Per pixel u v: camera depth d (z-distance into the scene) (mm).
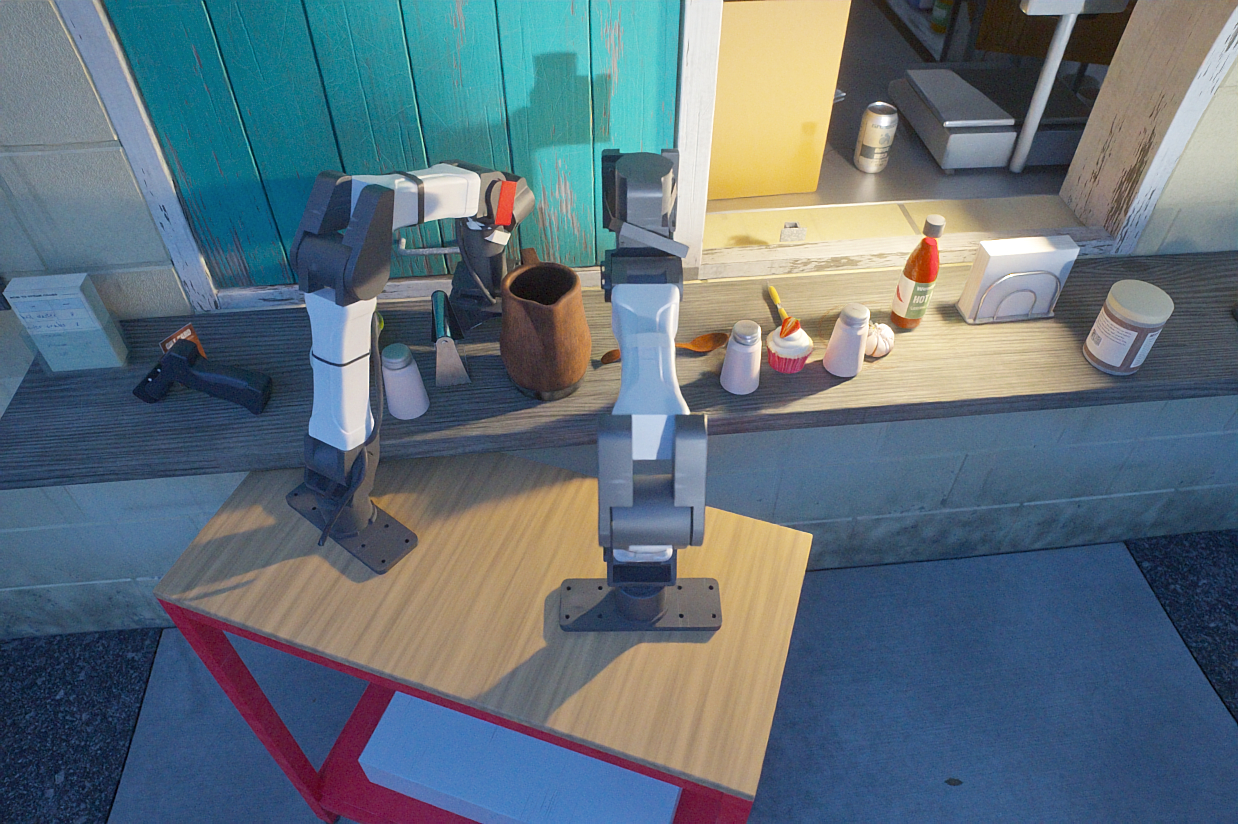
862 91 1917
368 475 1081
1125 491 2012
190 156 1187
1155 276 1438
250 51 1095
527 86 1169
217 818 1694
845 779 1754
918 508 1972
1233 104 1288
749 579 1092
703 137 1241
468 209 1088
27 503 1648
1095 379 1259
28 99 1096
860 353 1229
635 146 1250
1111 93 1433
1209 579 2086
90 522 1712
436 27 1100
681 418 693
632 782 1506
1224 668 1920
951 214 1566
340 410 1018
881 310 1371
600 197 1305
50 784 1741
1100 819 1690
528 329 1126
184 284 1328
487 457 1237
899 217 1559
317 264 933
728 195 1597
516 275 1159
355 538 1125
